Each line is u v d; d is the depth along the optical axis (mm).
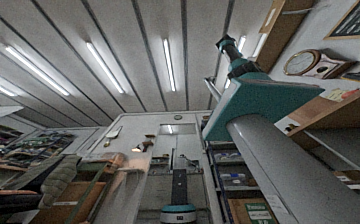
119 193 1372
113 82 2229
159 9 1354
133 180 1501
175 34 1574
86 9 1337
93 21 1432
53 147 2774
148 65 1948
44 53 1742
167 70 2037
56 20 1417
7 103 2657
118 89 2383
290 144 270
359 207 164
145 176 1549
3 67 1914
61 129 3589
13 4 1289
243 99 329
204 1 1307
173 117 2808
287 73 1158
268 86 291
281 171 228
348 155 538
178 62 1916
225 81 2275
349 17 765
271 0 1313
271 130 315
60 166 1155
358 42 738
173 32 1553
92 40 1611
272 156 255
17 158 2575
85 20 1423
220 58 1874
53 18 1400
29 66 1847
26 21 1418
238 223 920
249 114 391
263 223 905
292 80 1201
